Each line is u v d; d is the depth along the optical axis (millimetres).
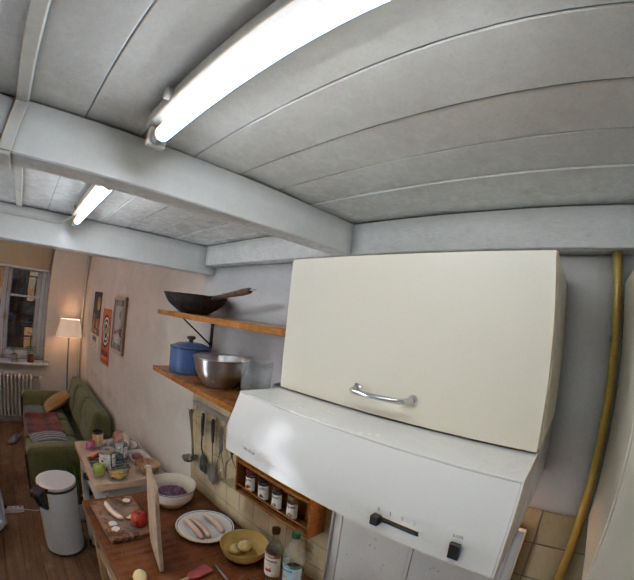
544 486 672
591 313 662
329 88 416
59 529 1627
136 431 2371
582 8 198
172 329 2015
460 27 274
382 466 482
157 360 2143
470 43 293
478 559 348
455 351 564
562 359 696
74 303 4186
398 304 648
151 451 2144
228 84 337
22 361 3581
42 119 414
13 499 1958
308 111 477
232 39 309
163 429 2012
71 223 1169
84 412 2818
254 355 1434
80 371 4198
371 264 699
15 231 992
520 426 474
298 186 803
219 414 1551
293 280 848
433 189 718
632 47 213
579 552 567
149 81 399
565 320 702
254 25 281
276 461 606
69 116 449
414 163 616
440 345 583
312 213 926
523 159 522
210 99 367
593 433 621
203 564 1063
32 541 1600
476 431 520
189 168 646
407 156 593
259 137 568
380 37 310
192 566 1036
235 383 1323
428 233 894
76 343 4217
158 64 364
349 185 767
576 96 328
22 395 3221
